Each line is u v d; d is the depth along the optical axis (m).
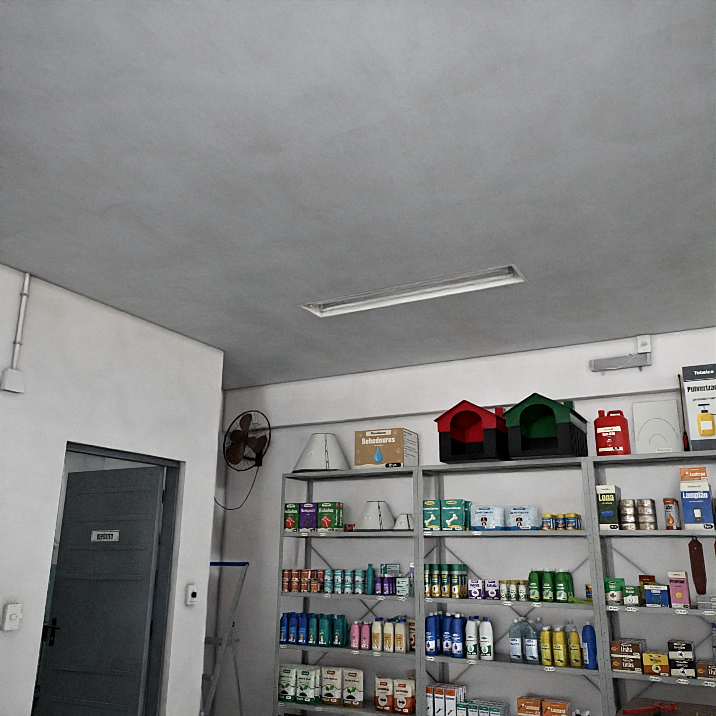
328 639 5.054
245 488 6.174
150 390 4.519
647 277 3.784
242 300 4.179
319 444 5.465
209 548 4.824
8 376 3.607
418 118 2.441
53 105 2.401
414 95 2.321
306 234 3.318
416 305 4.231
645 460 4.581
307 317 4.462
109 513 4.847
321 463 5.346
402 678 5.091
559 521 4.524
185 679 4.487
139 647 4.440
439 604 5.083
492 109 2.390
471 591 4.618
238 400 6.325
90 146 2.633
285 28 2.038
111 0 1.949
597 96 2.322
